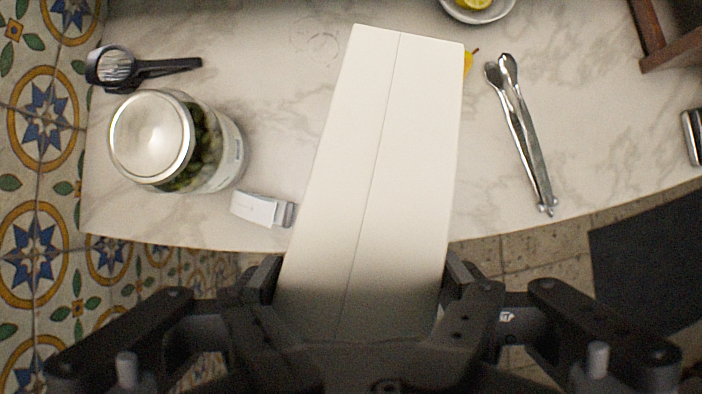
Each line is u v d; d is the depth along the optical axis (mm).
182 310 84
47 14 470
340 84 173
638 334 52
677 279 992
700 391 626
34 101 423
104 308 454
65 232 426
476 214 471
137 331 66
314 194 138
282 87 566
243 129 537
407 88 172
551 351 75
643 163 480
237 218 477
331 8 625
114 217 469
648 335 50
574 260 1105
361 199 137
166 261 702
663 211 1138
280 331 70
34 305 318
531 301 87
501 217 466
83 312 403
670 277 1004
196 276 829
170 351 81
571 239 1145
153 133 342
